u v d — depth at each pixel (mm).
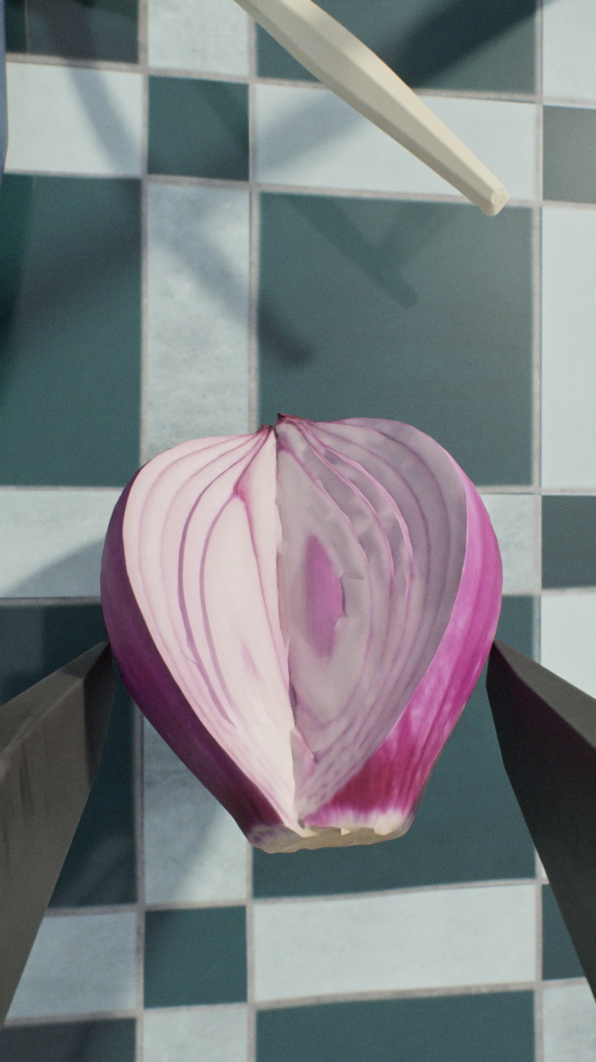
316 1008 163
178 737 104
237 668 106
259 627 114
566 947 171
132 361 158
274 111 162
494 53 168
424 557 108
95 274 157
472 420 167
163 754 159
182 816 159
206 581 110
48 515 156
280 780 101
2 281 154
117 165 157
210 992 160
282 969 162
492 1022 168
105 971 157
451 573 103
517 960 169
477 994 168
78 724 107
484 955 168
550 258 170
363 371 164
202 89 160
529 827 108
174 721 102
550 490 170
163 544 110
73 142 156
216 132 160
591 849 90
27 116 155
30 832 94
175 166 159
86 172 156
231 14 160
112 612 107
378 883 165
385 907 165
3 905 88
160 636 101
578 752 92
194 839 160
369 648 105
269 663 111
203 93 160
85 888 157
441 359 167
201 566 112
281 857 162
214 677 103
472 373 167
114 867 158
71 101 156
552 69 170
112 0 157
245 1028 161
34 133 155
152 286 158
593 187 171
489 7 168
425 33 166
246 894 161
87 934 157
